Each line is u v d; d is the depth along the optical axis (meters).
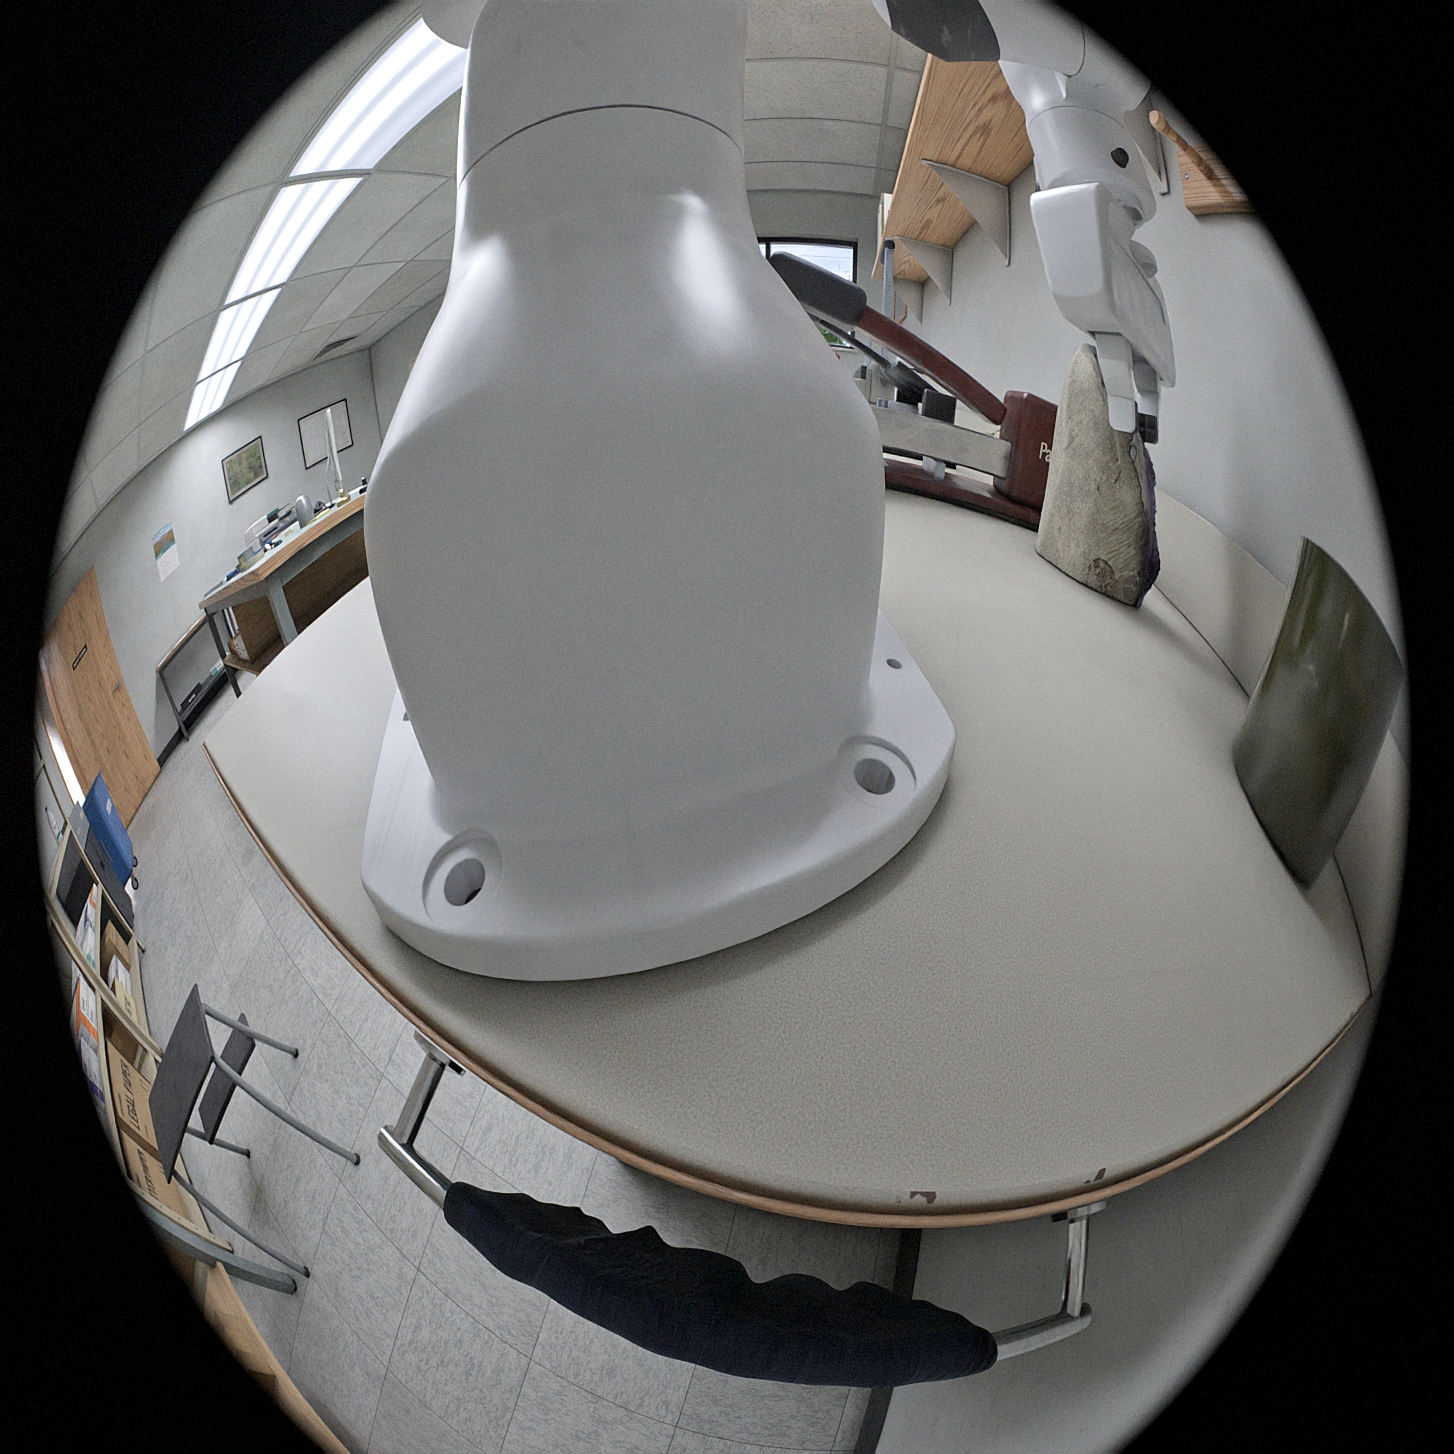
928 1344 0.082
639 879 0.063
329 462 1.170
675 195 0.064
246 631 1.112
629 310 0.050
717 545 0.056
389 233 1.154
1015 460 0.269
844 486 0.062
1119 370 0.115
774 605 0.063
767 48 0.533
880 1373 0.075
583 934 0.057
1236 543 0.129
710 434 0.051
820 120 1.020
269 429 2.085
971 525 0.255
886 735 0.085
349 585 1.617
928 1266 0.409
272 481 2.376
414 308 2.692
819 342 0.064
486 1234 0.114
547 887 0.062
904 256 0.988
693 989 0.062
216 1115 0.268
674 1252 0.233
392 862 0.063
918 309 1.315
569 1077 0.052
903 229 0.771
